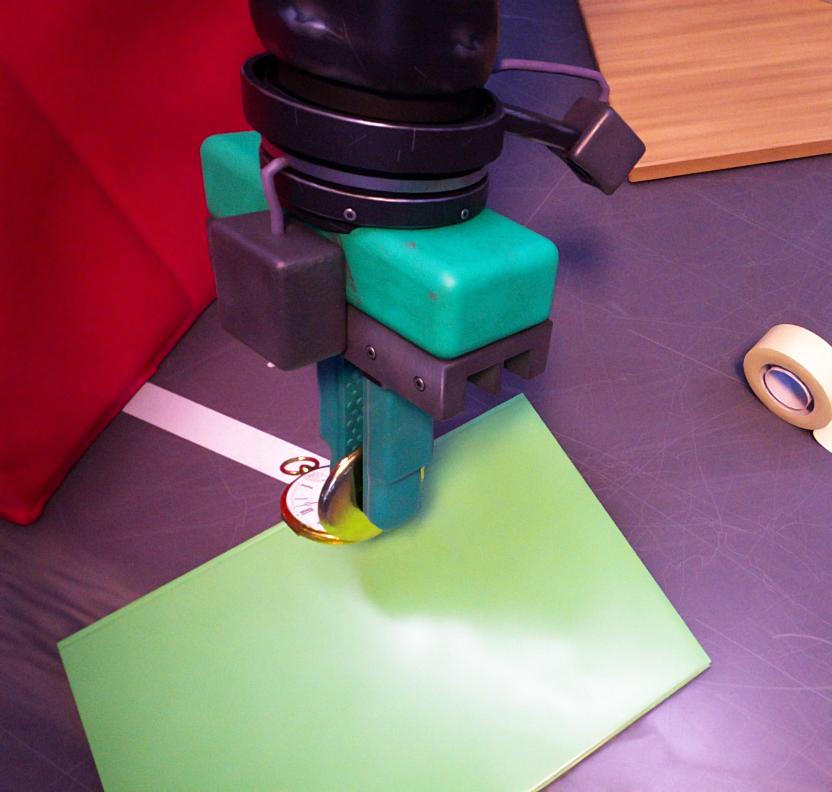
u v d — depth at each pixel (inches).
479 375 9.72
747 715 13.71
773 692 13.92
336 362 10.69
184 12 14.60
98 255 14.48
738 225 19.45
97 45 13.23
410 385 9.13
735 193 20.00
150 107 14.47
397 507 11.80
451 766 12.75
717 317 18.00
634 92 20.83
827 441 16.47
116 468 15.53
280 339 8.65
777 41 22.17
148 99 14.37
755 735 13.56
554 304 17.99
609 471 15.94
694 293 18.32
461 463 15.45
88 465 15.53
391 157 8.03
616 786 13.07
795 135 20.26
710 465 16.11
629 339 17.59
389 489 11.47
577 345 17.45
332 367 10.73
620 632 13.94
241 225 8.56
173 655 13.43
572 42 22.74
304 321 8.73
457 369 8.87
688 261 18.80
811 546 15.32
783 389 16.39
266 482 15.51
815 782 13.23
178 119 15.11
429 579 14.27
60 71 12.80
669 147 19.84
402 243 8.45
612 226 19.26
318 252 8.52
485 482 15.27
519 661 13.61
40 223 13.24
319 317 8.87
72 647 13.42
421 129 8.01
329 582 14.16
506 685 13.41
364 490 11.59
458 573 14.35
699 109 20.60
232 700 13.11
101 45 13.29
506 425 15.91
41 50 12.44
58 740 13.06
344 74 7.72
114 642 13.49
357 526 12.05
